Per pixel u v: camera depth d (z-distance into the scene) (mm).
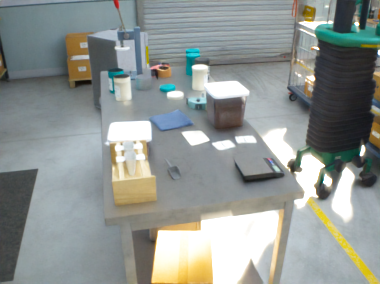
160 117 2014
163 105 2182
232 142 1787
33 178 3131
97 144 3673
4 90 5034
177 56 5768
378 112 4374
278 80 5348
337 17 2466
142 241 2205
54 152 3534
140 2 5253
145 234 2258
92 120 4160
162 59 5749
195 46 5756
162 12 5411
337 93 2584
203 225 2331
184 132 1875
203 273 1731
